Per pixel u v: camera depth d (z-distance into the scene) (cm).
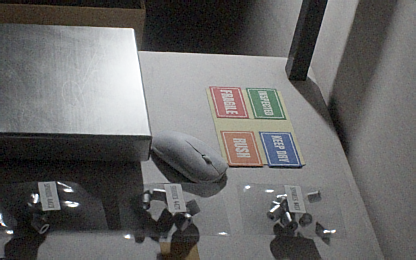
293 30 168.2
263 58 154.6
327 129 142.8
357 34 138.1
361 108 136.1
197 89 145.2
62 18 188.0
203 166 128.6
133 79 134.2
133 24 191.6
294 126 142.0
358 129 137.0
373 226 130.4
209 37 234.0
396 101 124.0
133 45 140.7
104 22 190.2
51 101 127.5
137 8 197.4
